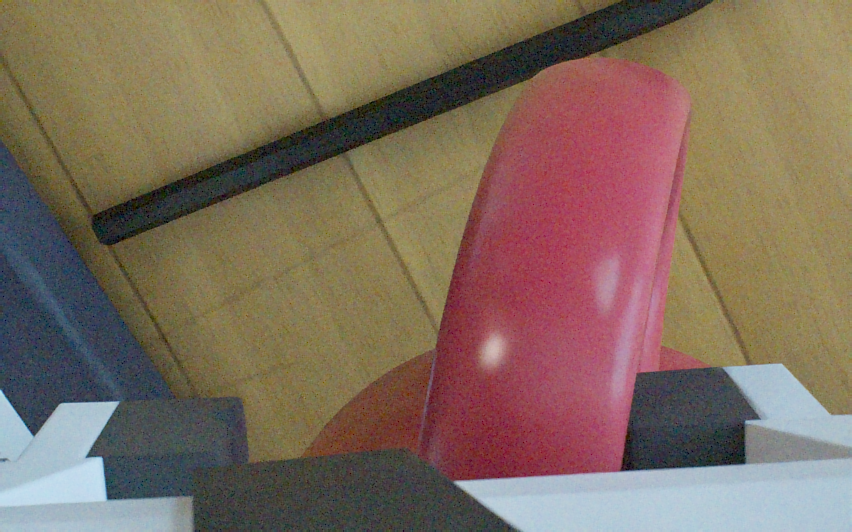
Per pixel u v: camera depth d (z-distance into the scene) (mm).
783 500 65
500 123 223
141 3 225
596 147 113
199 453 106
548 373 102
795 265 223
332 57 223
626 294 105
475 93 216
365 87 224
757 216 222
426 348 237
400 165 228
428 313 235
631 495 67
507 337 104
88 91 231
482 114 223
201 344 243
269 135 229
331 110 226
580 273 105
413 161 227
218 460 106
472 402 103
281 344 241
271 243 235
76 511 70
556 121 116
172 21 225
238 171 225
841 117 215
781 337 228
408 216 230
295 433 246
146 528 66
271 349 241
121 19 226
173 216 231
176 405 117
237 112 229
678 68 216
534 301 104
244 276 238
